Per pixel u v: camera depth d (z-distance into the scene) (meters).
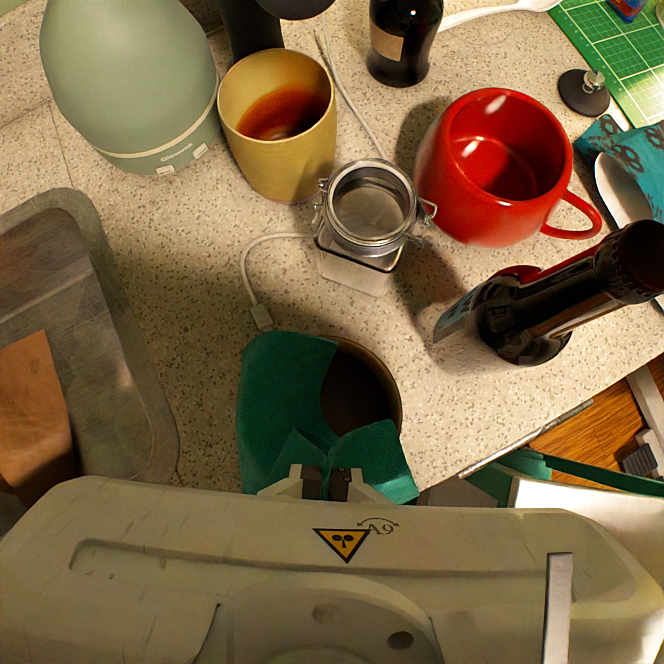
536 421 0.332
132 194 0.371
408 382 0.340
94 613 0.088
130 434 0.466
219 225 0.364
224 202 0.367
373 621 0.089
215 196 0.369
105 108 0.272
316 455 0.213
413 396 0.338
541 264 0.353
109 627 0.085
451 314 0.274
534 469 0.954
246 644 0.090
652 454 1.106
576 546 0.126
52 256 0.438
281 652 0.090
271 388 0.260
